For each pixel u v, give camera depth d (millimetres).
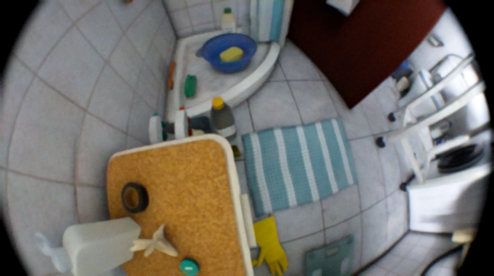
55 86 82
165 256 170
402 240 406
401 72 665
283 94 703
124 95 308
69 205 106
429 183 291
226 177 206
